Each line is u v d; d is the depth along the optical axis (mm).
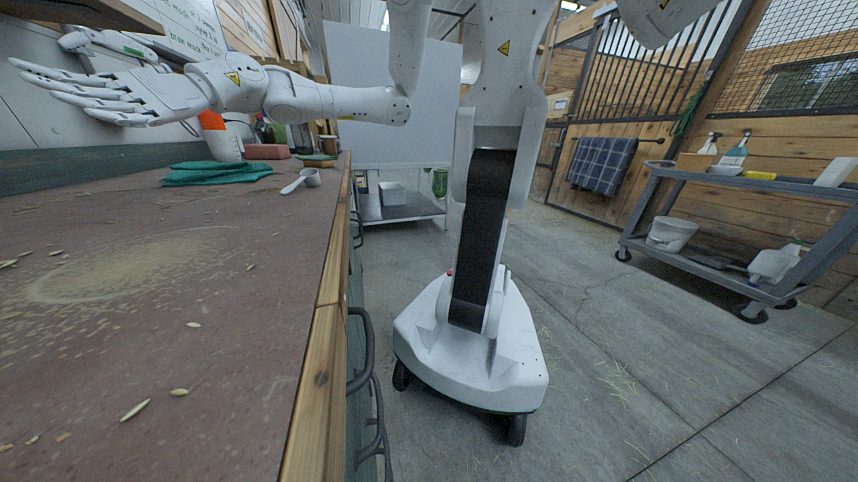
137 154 630
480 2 389
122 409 99
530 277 1689
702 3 185
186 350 127
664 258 1629
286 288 179
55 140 471
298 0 3485
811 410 890
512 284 1010
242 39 1439
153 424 95
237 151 846
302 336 137
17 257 211
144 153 651
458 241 617
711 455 755
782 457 754
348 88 556
